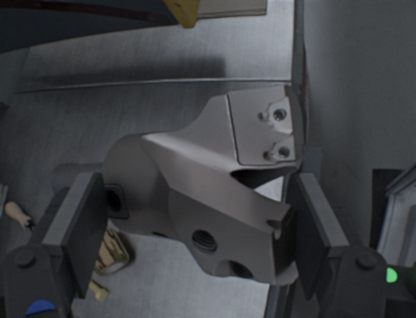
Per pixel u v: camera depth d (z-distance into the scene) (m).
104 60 0.534
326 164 1.238
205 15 0.478
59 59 0.581
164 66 0.484
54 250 0.076
